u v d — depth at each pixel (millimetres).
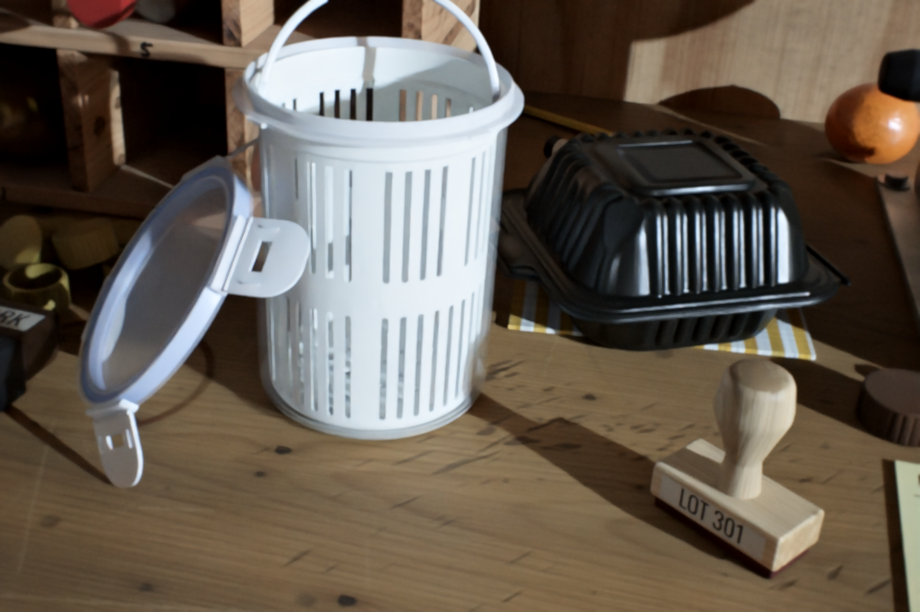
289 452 510
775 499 461
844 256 708
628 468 511
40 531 457
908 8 868
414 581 443
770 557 445
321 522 470
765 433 438
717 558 463
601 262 560
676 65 921
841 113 820
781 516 452
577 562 457
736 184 579
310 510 476
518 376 572
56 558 444
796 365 594
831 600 445
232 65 646
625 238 556
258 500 480
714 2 893
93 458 499
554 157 617
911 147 823
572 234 581
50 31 658
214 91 843
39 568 439
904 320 641
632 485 501
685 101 932
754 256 570
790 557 451
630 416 547
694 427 541
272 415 533
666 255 560
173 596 430
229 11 633
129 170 737
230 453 507
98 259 611
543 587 443
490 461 511
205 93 845
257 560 449
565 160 607
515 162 813
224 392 548
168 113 800
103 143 711
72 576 436
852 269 693
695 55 914
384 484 493
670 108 927
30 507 469
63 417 524
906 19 872
